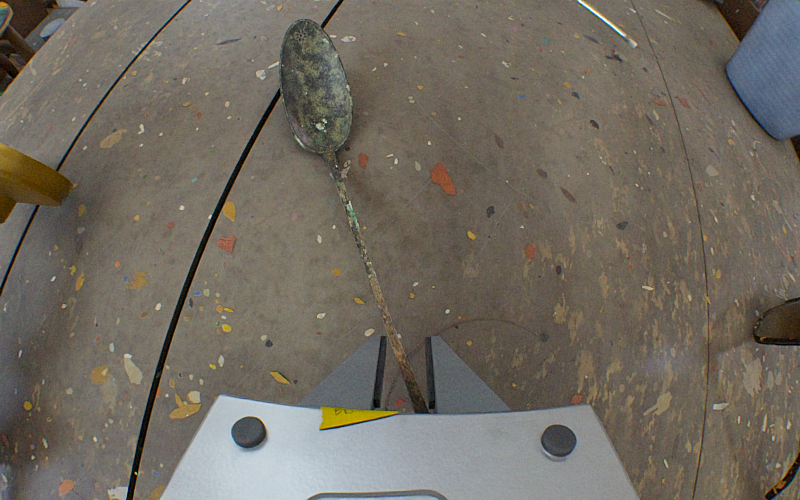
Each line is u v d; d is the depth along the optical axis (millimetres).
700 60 287
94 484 90
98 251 126
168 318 123
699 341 154
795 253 204
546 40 223
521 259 154
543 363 139
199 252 137
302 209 148
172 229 136
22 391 95
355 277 141
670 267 168
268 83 171
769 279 184
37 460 86
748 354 156
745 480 124
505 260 153
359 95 175
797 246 209
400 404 126
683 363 147
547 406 132
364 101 174
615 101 211
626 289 158
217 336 124
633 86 225
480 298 145
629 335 149
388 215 153
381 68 185
